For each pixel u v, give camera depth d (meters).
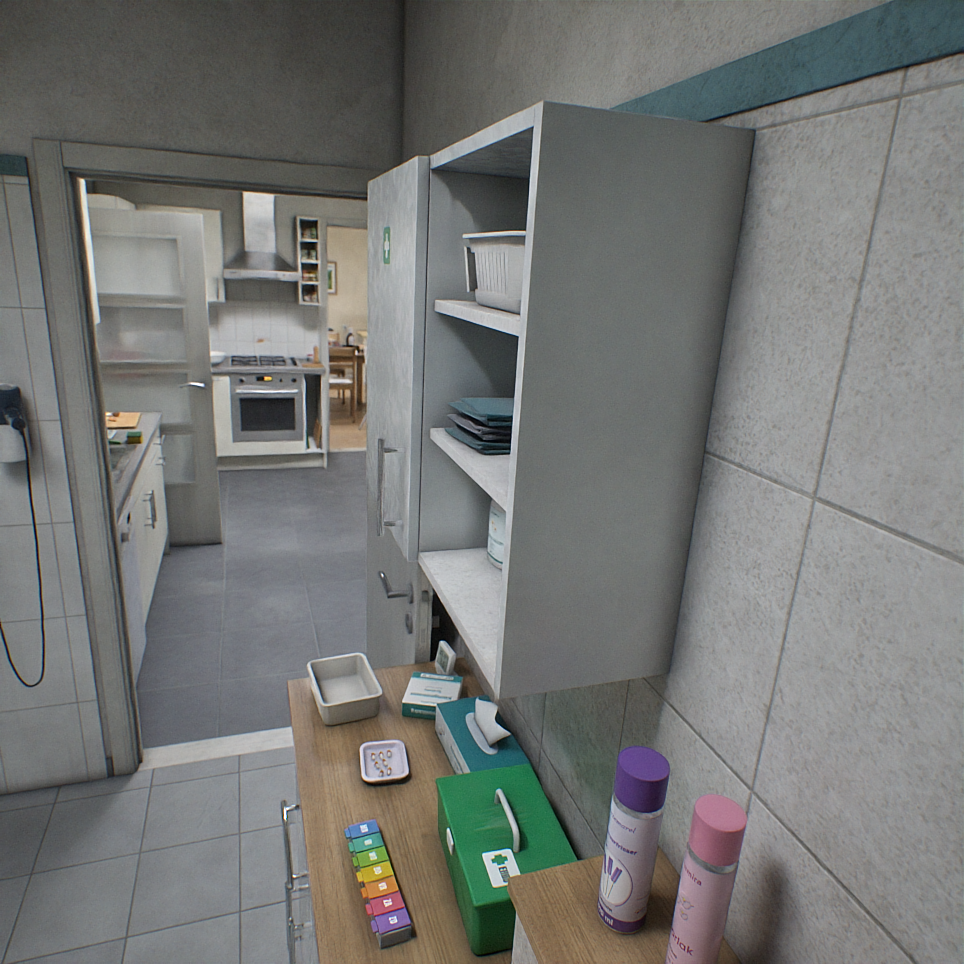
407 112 2.081
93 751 2.447
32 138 1.876
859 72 0.564
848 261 0.587
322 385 6.028
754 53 0.676
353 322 10.684
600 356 0.705
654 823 0.743
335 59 2.042
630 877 0.762
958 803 0.517
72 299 2.008
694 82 0.764
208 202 5.824
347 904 1.052
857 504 0.590
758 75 0.671
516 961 0.872
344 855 1.137
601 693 1.047
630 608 0.819
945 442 0.513
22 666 2.281
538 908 0.814
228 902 2.045
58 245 1.958
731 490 0.743
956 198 0.497
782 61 0.641
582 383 0.708
